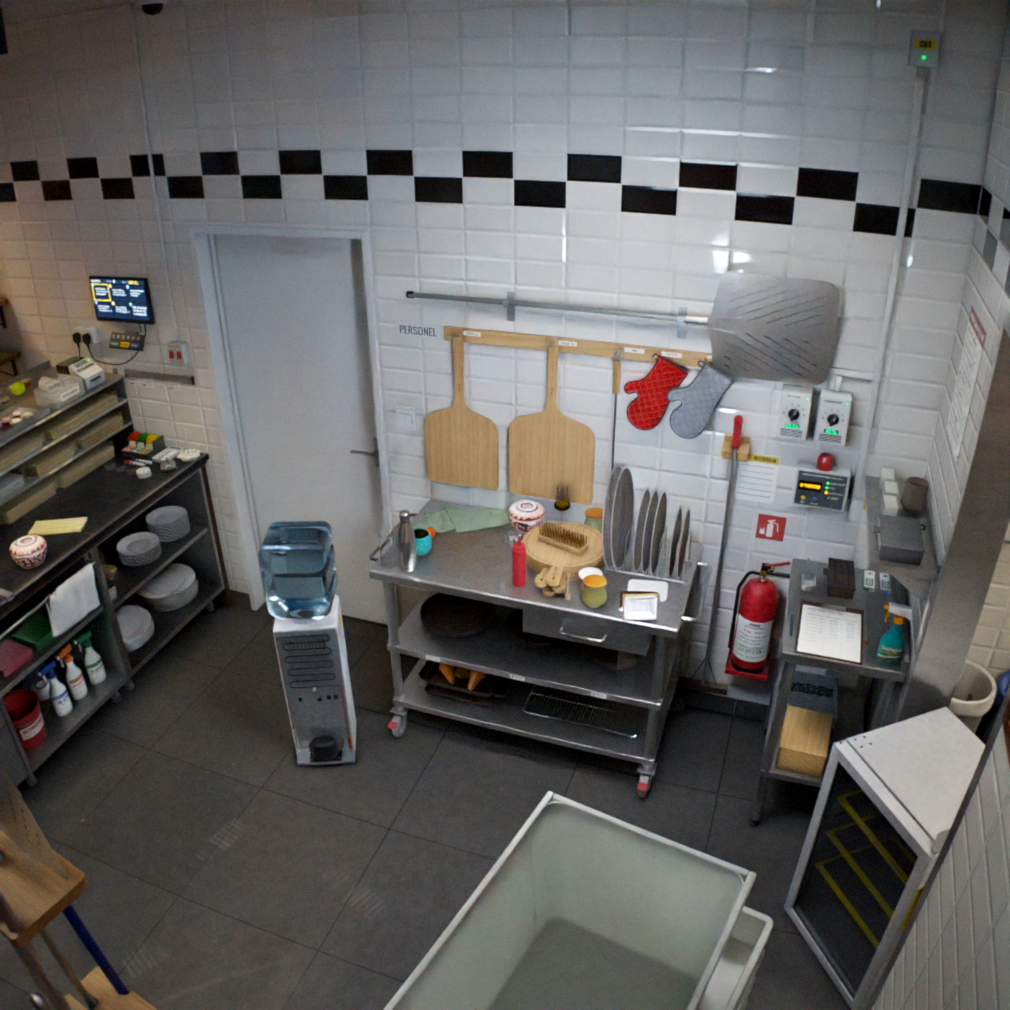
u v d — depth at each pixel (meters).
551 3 2.776
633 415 3.302
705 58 2.694
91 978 1.793
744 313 3.045
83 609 3.498
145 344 4.088
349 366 3.864
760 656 3.493
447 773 3.607
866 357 2.957
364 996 2.698
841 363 2.999
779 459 3.244
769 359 3.046
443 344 3.527
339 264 3.645
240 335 3.997
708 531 3.494
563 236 3.148
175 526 4.262
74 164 3.752
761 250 2.922
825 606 3.056
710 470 3.370
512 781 3.561
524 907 1.321
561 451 3.515
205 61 3.300
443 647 3.567
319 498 4.280
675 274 3.069
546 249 3.194
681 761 3.630
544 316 3.320
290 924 2.947
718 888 1.216
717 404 3.145
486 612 3.751
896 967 2.013
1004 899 1.374
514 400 3.532
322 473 4.201
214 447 4.229
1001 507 2.332
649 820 3.353
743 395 3.185
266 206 3.514
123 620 4.202
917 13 2.403
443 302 3.441
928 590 2.653
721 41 2.652
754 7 2.567
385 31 3.009
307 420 4.085
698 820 3.341
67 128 3.675
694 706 3.919
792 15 2.539
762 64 2.641
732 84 2.704
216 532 4.468
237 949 2.847
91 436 4.074
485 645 3.574
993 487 2.316
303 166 3.373
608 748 3.445
